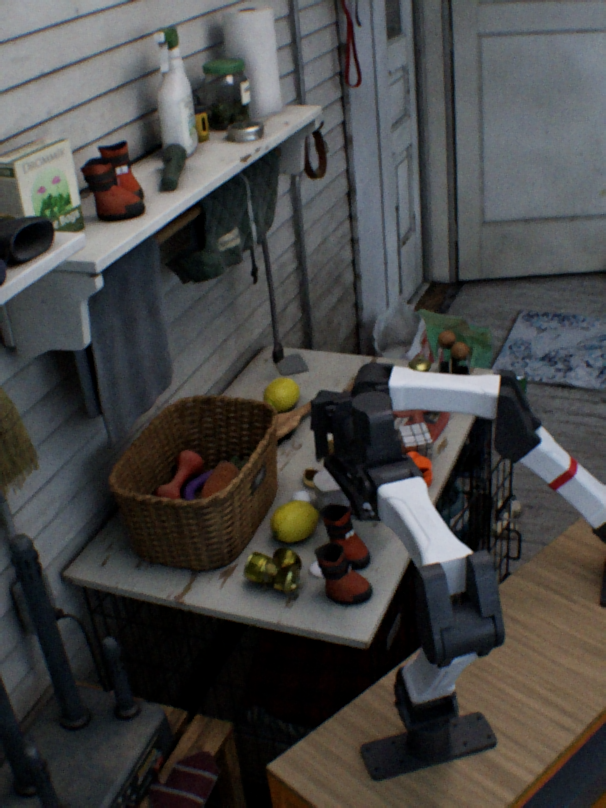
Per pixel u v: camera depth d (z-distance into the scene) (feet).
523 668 5.154
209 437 6.689
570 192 13.644
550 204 13.733
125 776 5.065
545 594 5.649
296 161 7.335
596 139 13.256
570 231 13.896
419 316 10.661
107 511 6.425
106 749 5.222
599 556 5.892
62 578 5.994
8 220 4.159
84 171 5.069
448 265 14.264
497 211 13.784
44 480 5.702
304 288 9.047
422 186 13.761
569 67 12.756
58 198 4.915
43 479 5.693
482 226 13.861
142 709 5.471
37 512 5.687
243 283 7.922
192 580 5.789
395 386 5.319
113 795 4.953
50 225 4.214
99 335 5.347
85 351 5.394
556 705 4.898
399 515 4.150
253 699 7.429
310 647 7.909
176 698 7.658
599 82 12.854
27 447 5.078
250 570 5.589
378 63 10.065
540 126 13.169
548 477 5.424
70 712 5.323
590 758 5.880
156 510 5.641
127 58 5.960
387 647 5.596
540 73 12.801
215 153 6.195
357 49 9.500
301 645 7.934
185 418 6.602
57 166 4.861
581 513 5.487
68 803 4.903
